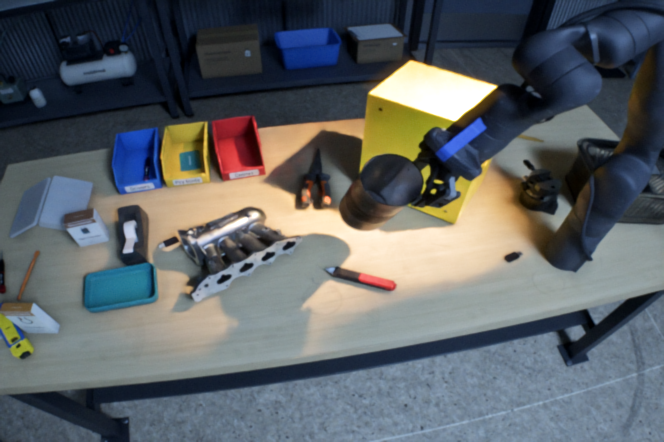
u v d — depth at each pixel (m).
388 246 1.011
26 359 0.806
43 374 0.788
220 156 1.179
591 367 1.561
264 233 0.981
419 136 0.911
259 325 0.878
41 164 1.190
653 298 1.155
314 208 1.084
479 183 1.101
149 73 2.586
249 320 0.885
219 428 1.420
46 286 0.923
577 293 0.930
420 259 0.989
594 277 0.957
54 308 0.887
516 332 1.440
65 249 0.992
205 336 0.859
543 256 0.996
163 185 1.132
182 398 1.485
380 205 0.725
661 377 1.518
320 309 0.904
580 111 1.397
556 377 1.541
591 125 1.346
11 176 1.159
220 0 2.558
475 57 3.088
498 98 0.521
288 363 0.853
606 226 0.822
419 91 0.907
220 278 0.913
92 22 2.478
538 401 1.482
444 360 1.596
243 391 1.511
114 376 0.795
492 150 0.580
